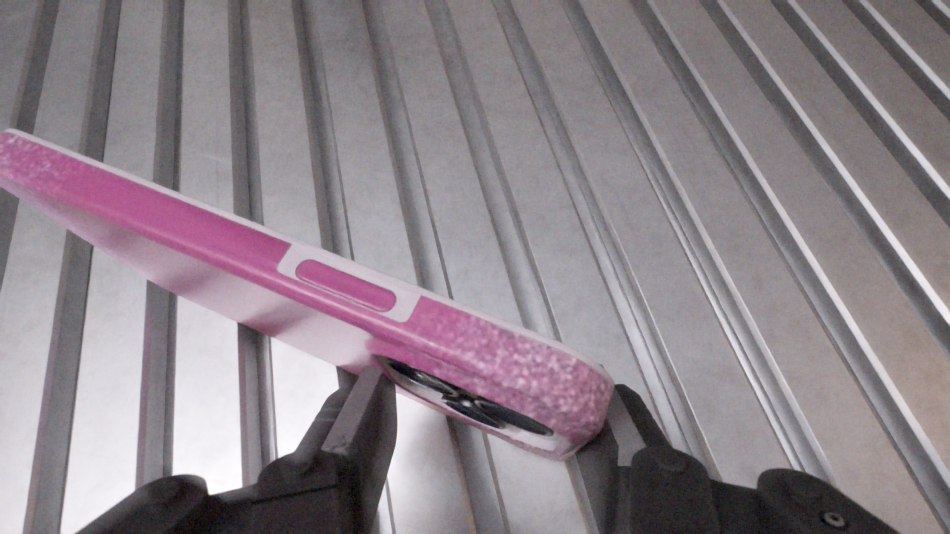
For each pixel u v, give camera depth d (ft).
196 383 0.519
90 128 0.694
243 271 0.300
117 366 0.530
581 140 0.645
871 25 0.744
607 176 0.619
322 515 0.232
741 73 0.688
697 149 0.633
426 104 0.682
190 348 0.536
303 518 0.230
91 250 0.641
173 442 0.493
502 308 0.545
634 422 0.338
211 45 0.749
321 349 0.446
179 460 0.485
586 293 0.549
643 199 0.602
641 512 0.233
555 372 0.266
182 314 0.554
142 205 0.322
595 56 0.767
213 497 0.267
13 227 0.650
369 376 0.377
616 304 0.584
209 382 0.519
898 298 0.535
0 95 0.716
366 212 0.606
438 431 0.489
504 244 0.625
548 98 0.704
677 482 0.254
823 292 0.552
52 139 0.676
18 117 0.704
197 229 0.312
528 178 0.621
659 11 0.750
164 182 0.657
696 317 0.533
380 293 0.289
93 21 0.783
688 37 0.723
